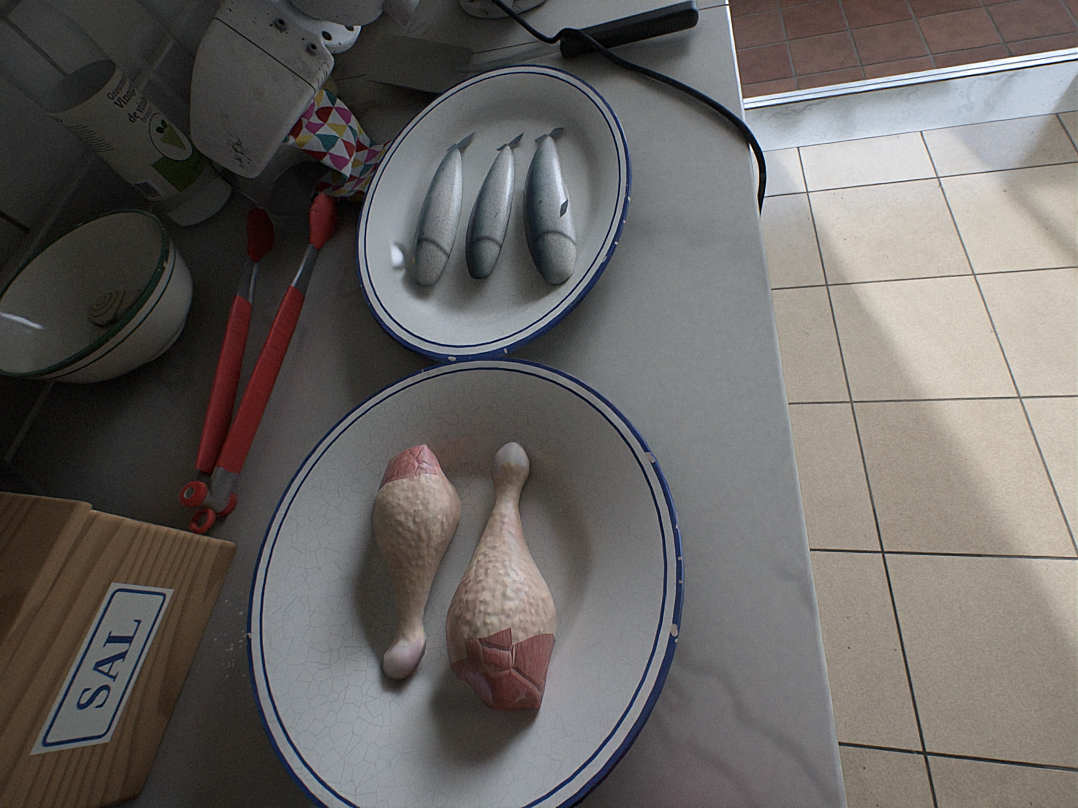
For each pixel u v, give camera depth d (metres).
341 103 0.435
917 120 1.491
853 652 0.957
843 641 0.968
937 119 1.477
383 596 0.277
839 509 1.072
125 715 0.255
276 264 0.433
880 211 1.379
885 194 1.401
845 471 1.103
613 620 0.229
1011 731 0.861
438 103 0.444
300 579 0.268
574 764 0.202
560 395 0.279
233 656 0.287
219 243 0.464
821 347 1.242
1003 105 1.448
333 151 0.418
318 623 0.259
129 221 0.411
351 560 0.278
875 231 1.355
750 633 0.238
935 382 1.146
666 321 0.324
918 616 0.960
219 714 0.274
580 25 0.495
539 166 0.379
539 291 0.348
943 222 1.323
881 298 1.265
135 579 0.258
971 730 0.873
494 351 0.310
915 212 1.354
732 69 0.418
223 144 0.296
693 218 0.356
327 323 0.388
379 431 0.298
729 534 0.259
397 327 0.337
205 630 0.298
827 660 0.961
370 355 0.365
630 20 0.446
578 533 0.264
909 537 1.021
